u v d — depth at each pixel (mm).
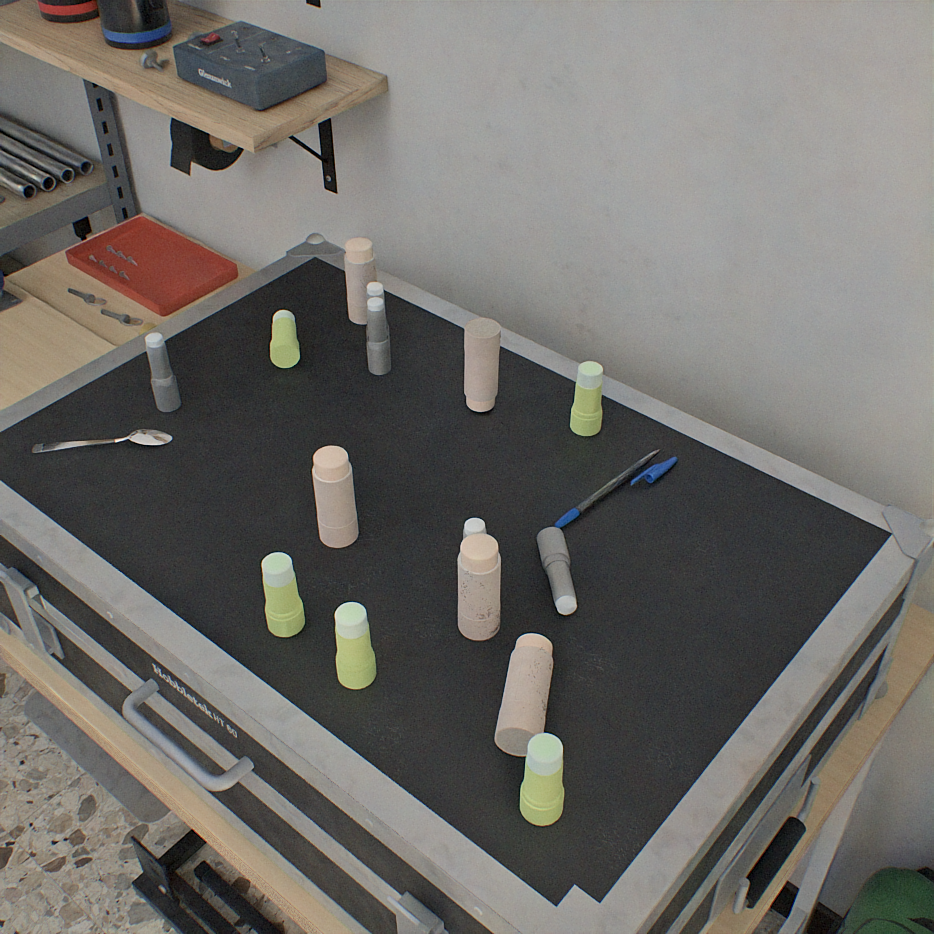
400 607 931
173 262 1776
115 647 987
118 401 1138
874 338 1127
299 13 1431
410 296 1278
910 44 959
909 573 971
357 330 1230
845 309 1132
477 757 822
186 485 1044
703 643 901
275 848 982
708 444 1082
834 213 1085
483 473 1054
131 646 955
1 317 1633
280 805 910
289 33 1463
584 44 1173
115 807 1892
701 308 1251
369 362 1164
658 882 749
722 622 917
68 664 1120
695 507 1018
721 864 866
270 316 1251
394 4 1318
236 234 1788
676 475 1050
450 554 976
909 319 1091
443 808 791
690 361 1301
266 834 978
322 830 874
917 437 1154
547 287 1392
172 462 1068
